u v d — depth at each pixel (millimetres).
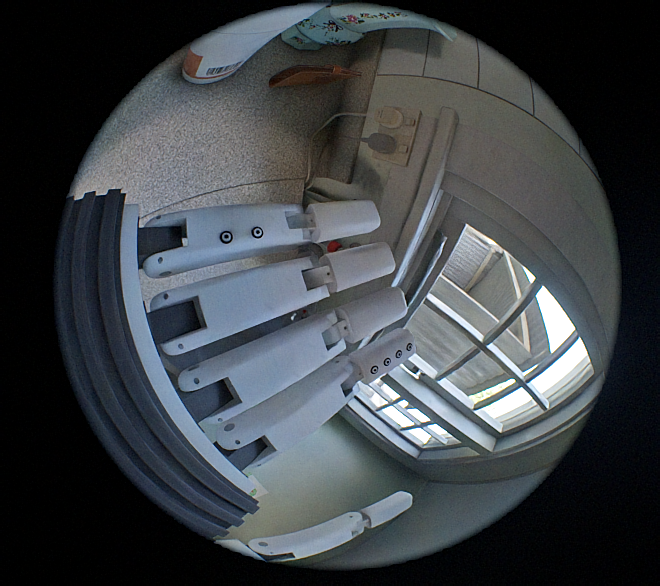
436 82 119
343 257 62
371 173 313
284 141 251
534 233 142
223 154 193
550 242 121
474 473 332
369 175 318
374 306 65
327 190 413
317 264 60
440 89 126
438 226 303
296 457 838
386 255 69
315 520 406
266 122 201
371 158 295
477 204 201
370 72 162
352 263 63
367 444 982
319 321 55
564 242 91
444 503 314
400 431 780
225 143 182
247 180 257
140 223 143
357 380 63
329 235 63
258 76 117
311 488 653
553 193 81
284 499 533
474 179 176
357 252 65
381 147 227
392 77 158
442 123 149
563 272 109
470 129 136
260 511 380
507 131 97
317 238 64
